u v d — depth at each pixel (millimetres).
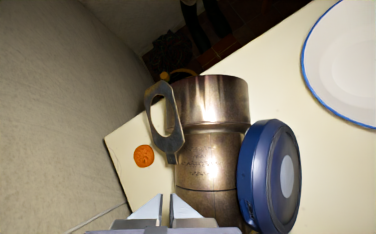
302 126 233
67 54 516
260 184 137
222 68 276
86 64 580
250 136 159
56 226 260
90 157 382
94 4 875
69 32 597
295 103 239
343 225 209
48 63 427
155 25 1165
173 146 184
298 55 246
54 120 352
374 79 214
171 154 190
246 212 154
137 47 1262
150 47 1310
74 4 770
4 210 224
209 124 161
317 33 209
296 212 185
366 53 220
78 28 674
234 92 172
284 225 159
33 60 392
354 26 219
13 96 309
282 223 158
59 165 311
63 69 463
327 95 209
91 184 348
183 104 173
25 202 245
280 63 252
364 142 213
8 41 366
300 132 233
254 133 159
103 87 598
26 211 241
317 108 231
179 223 91
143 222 90
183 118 172
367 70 217
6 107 290
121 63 894
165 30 1247
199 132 170
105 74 665
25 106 317
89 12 883
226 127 168
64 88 427
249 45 268
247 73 263
